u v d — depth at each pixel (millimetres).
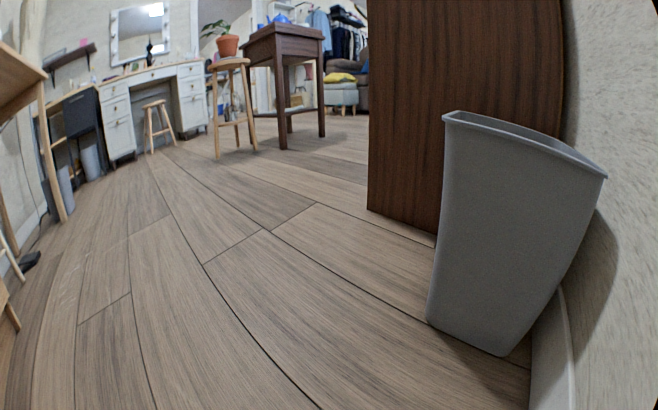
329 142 1292
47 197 524
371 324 297
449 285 233
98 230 540
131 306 299
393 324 292
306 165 934
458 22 284
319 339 283
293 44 1062
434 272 253
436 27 318
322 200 646
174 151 1627
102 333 228
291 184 763
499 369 187
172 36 1886
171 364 227
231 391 213
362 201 628
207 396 201
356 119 2190
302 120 2295
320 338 284
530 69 218
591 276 96
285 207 621
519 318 168
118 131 1393
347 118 2276
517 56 228
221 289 363
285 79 1476
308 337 286
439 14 302
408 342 263
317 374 239
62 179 614
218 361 246
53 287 262
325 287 367
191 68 1806
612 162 70
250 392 215
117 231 535
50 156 479
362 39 4052
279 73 1039
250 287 369
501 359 199
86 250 431
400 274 377
